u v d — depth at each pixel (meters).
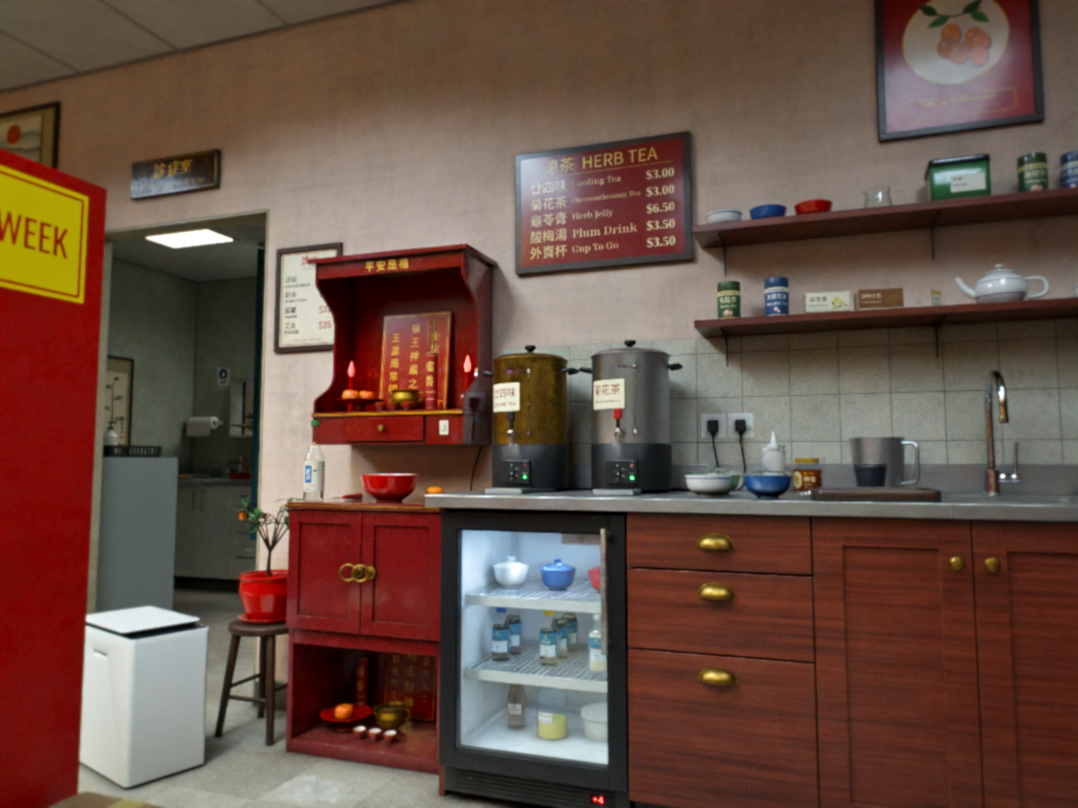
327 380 3.168
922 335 2.426
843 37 2.585
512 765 2.187
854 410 2.476
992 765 1.786
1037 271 2.341
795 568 1.963
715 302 2.660
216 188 3.445
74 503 1.389
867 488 2.114
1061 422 2.282
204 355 6.822
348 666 3.001
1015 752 1.772
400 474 2.793
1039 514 1.772
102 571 3.845
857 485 2.196
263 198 3.352
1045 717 1.765
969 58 2.444
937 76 2.472
